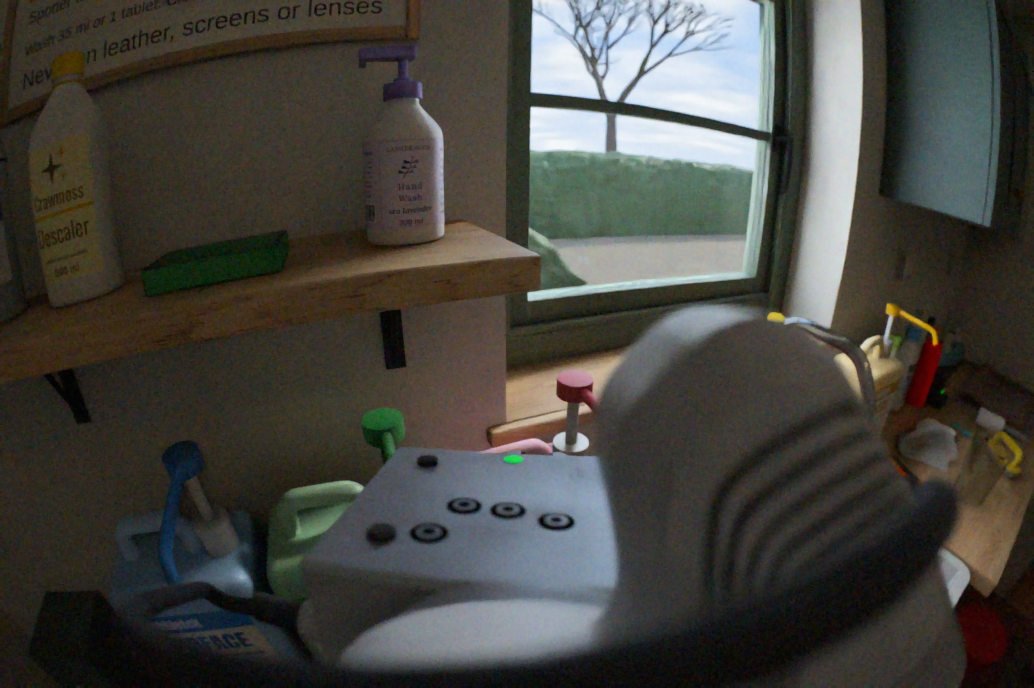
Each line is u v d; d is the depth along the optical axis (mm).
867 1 612
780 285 1012
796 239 968
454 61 416
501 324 566
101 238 249
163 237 355
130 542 324
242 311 252
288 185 399
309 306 271
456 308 533
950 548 579
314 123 385
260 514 518
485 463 132
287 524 399
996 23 403
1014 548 1121
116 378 374
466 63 422
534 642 50
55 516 366
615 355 833
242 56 322
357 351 500
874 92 716
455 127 448
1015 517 591
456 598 69
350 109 395
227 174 365
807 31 757
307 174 403
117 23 232
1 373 168
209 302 239
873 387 493
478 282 315
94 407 368
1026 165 743
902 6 594
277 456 502
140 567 323
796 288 997
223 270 269
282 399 480
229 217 383
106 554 422
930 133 666
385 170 331
